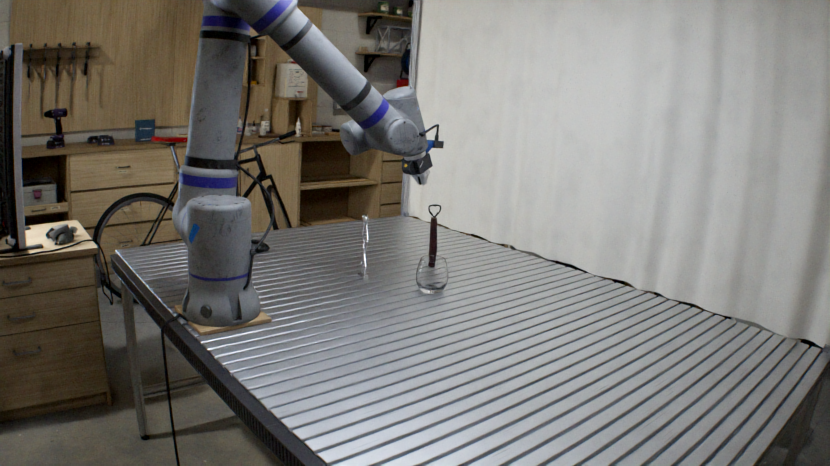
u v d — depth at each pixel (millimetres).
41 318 2027
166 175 3989
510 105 2251
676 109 1742
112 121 4050
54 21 3563
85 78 3833
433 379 1236
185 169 1481
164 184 4135
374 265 1988
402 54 5408
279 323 1464
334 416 1075
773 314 1555
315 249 2126
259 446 2180
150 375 2613
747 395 1193
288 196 4676
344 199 5601
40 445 1923
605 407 1149
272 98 4885
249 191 3862
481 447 995
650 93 1816
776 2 1430
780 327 1528
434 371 1272
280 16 1344
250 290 1446
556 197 2137
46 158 3777
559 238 2157
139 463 1954
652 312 1689
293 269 1888
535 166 2208
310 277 1827
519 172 2282
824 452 2146
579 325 1571
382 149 1645
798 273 1475
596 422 1085
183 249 2011
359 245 2216
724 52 1595
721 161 1656
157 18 4081
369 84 1539
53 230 2101
